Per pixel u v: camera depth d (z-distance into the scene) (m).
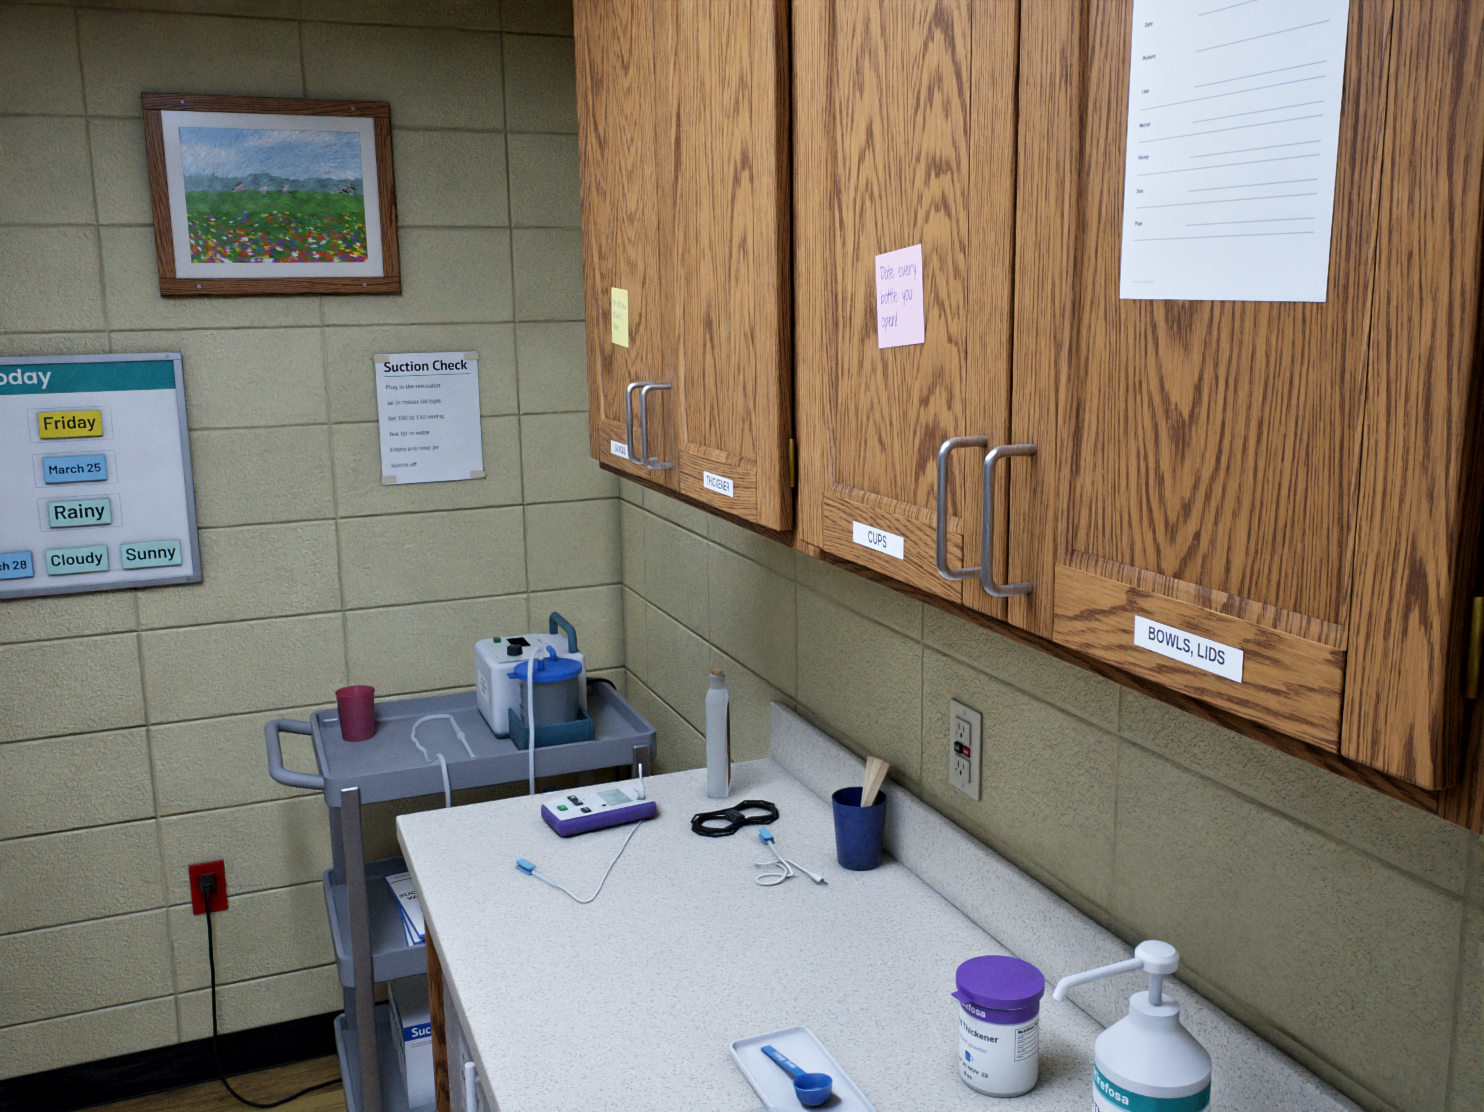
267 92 2.583
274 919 2.857
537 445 2.903
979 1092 1.262
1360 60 0.612
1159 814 1.288
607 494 2.983
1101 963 1.364
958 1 0.927
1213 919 1.227
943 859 1.662
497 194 2.781
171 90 2.519
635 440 1.721
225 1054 2.862
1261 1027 1.179
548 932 1.599
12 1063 2.703
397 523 2.816
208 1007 2.835
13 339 2.488
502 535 2.907
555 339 2.879
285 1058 2.914
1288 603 0.682
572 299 2.879
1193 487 0.742
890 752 1.822
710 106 1.392
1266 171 0.671
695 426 1.521
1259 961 1.175
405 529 2.825
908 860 1.753
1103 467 0.817
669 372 1.566
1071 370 0.834
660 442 1.621
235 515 2.690
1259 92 0.671
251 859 2.817
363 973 2.304
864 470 1.125
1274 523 0.687
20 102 2.429
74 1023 2.736
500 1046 1.355
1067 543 0.854
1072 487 0.847
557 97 2.795
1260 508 0.695
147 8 2.481
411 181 2.712
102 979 2.742
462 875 1.762
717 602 2.433
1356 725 0.636
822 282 1.154
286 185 2.608
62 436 2.528
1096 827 1.387
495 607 2.928
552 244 2.842
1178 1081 1.047
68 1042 2.738
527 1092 1.275
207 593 2.695
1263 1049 1.155
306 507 2.740
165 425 2.601
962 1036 1.273
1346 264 0.629
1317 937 1.107
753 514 1.352
